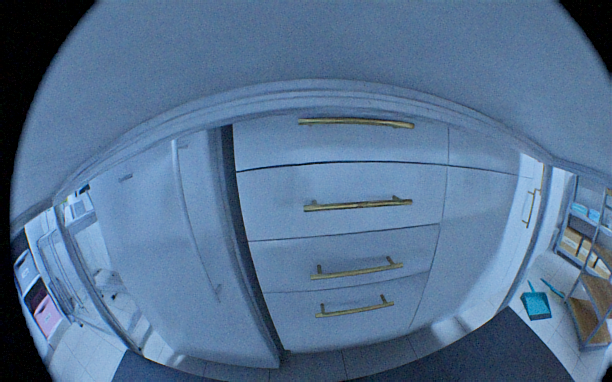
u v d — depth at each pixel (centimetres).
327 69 11.9
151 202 26.9
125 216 26.4
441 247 43.5
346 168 33.7
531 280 70.9
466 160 35.6
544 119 7.9
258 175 32.2
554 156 21.0
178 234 30.3
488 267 52.1
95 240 77.0
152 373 23.3
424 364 35.7
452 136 33.2
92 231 73.4
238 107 13.7
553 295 47.1
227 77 10.2
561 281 52.2
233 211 39.1
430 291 49.4
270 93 14.1
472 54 5.4
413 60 8.7
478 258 48.6
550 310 40.1
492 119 17.0
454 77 9.5
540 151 20.7
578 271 45.3
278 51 8.1
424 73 10.5
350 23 5.5
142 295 35.0
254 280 48.8
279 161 31.9
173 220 29.2
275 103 14.2
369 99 15.1
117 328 24.6
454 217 40.8
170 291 35.2
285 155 31.6
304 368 56.6
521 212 45.8
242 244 43.3
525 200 44.2
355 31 6.2
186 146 24.4
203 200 28.9
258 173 32.1
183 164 25.9
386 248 41.0
